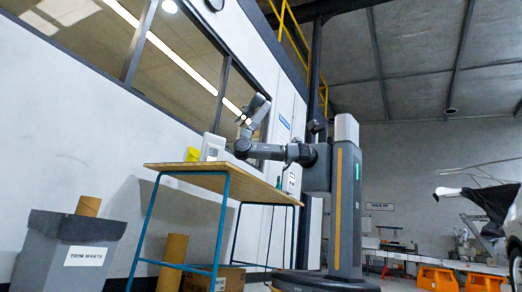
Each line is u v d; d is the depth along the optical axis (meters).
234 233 2.441
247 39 3.009
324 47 6.941
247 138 1.655
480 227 5.714
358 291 1.271
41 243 1.022
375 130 10.268
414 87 7.936
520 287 2.361
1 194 1.126
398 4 5.474
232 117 5.519
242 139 1.628
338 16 5.962
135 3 3.034
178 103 5.238
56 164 1.308
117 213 1.567
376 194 9.457
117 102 1.604
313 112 4.607
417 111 9.161
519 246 2.264
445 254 8.011
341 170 1.575
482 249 7.368
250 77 3.064
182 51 3.726
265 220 3.156
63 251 0.990
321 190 1.621
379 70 7.286
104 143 1.522
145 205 1.736
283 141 3.725
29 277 0.992
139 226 1.690
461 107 8.549
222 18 2.604
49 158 1.284
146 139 1.769
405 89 8.091
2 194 1.129
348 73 7.814
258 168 3.116
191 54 3.763
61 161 1.328
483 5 5.219
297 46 6.903
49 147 1.286
